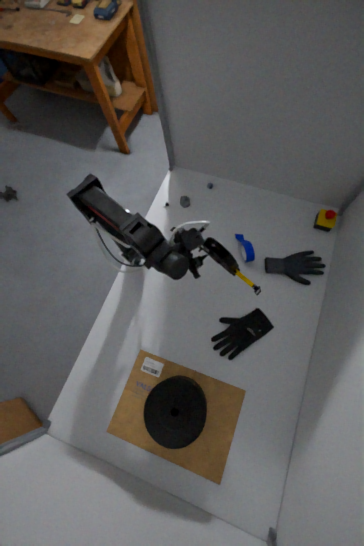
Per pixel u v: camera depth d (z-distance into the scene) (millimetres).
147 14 659
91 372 899
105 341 933
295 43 612
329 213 973
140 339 929
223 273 997
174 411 838
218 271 1001
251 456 793
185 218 1088
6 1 1805
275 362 880
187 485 776
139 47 1956
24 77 2249
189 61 734
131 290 993
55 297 1874
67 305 1849
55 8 1713
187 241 624
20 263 1982
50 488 613
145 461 802
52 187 2213
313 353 872
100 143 2355
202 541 631
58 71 2318
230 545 655
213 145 991
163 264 582
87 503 610
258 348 898
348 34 564
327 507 542
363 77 627
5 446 672
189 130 964
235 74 722
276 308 942
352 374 606
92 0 1720
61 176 2249
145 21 664
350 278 782
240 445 804
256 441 805
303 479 671
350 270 800
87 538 517
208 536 656
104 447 821
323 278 971
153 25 683
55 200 2165
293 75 674
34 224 2096
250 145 929
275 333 912
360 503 457
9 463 645
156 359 900
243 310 945
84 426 844
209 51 692
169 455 801
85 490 650
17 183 2247
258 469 781
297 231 1042
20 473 625
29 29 1647
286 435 806
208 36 661
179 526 651
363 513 442
